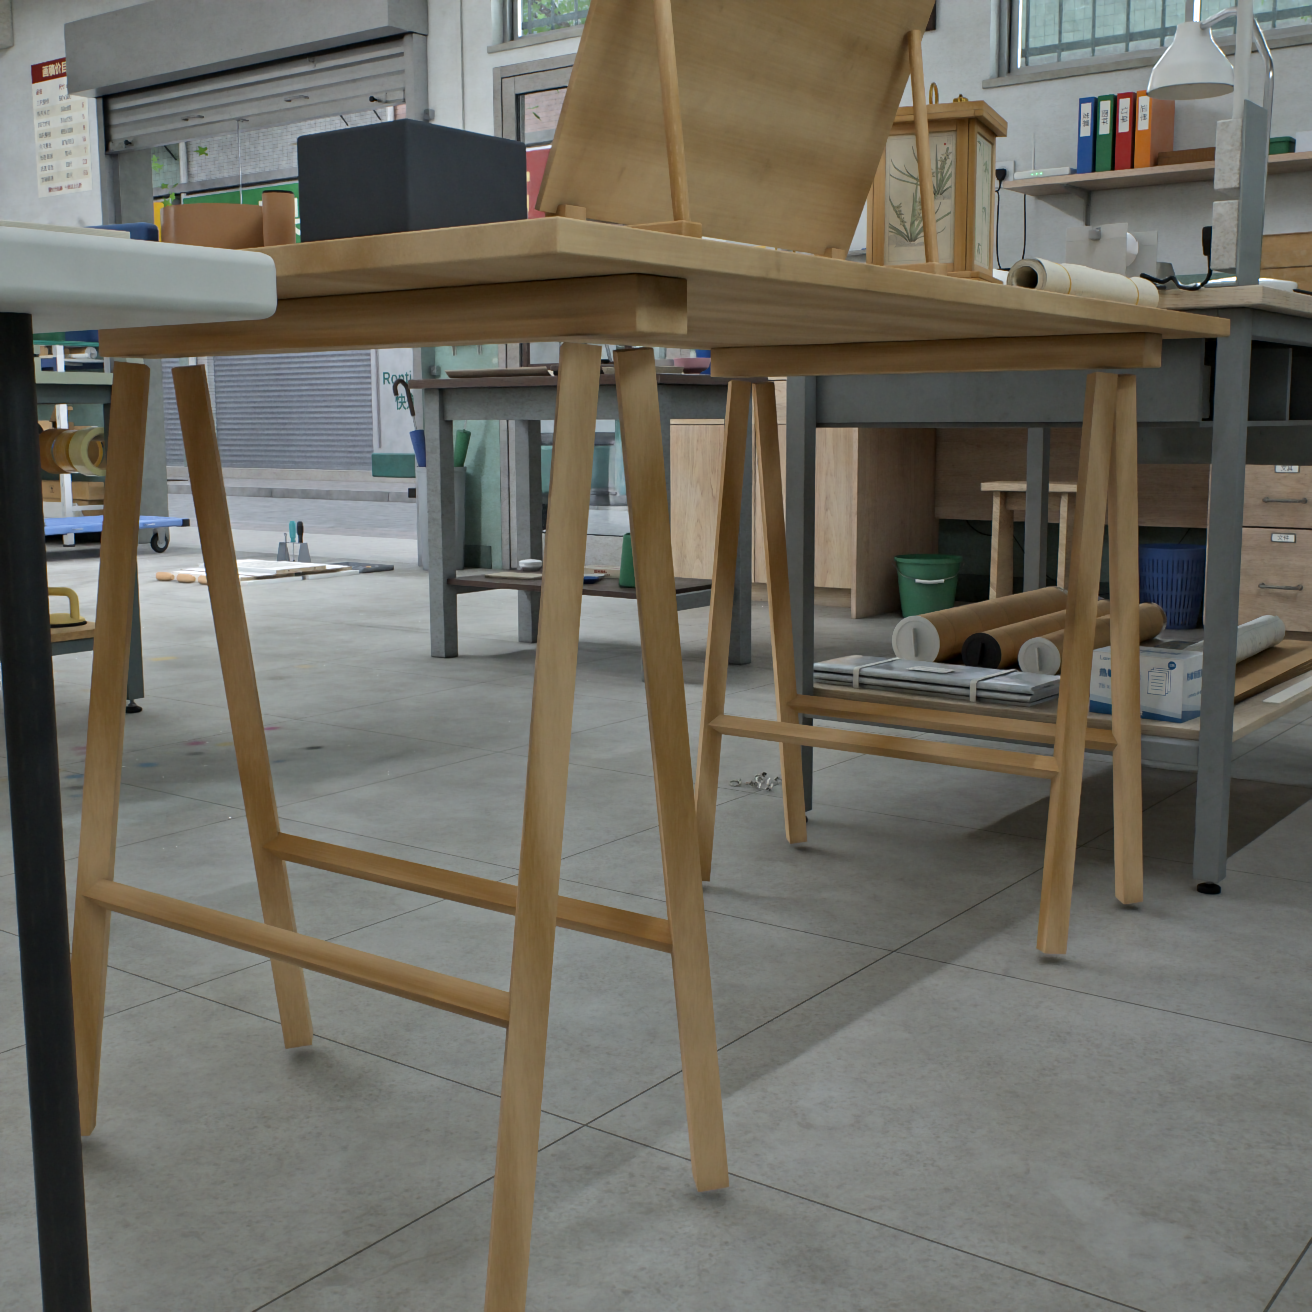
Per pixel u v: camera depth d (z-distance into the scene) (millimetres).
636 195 1216
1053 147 5285
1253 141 2031
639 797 2753
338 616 5326
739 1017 1738
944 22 5462
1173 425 2176
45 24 8489
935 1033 1690
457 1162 1401
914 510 5460
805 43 1292
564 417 1102
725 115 1255
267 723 3444
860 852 2397
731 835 2498
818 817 2609
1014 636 2718
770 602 2326
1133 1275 1212
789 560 2516
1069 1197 1333
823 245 1451
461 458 6890
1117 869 2111
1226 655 2123
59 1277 860
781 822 2577
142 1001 1795
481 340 1183
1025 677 2456
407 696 3773
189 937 2017
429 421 4302
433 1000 1166
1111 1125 1468
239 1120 1488
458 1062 1620
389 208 1051
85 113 8371
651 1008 1766
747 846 2434
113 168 8281
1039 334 1903
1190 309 2099
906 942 1984
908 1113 1496
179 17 7472
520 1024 1114
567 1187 1355
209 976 1874
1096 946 1966
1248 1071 1588
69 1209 858
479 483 7005
